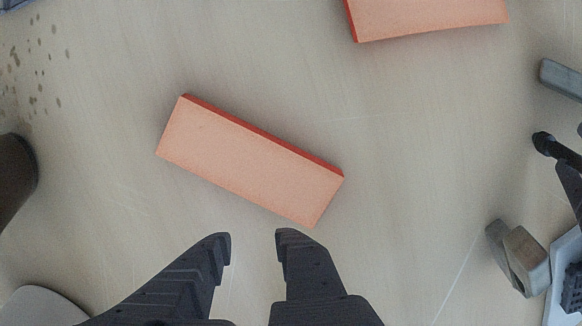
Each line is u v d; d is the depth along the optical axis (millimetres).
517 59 189
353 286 242
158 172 217
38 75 196
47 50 191
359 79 198
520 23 180
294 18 187
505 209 223
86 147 213
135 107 204
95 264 242
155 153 200
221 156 200
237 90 201
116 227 231
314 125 207
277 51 194
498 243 206
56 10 182
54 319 221
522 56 188
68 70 196
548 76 170
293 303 66
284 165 201
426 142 209
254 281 242
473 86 196
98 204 225
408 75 196
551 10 174
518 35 183
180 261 106
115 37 190
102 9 184
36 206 228
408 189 219
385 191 219
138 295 88
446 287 244
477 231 228
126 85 200
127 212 227
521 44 185
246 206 223
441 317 254
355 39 184
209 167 202
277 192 206
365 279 240
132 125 208
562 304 234
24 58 192
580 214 91
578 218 91
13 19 182
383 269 238
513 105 199
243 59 195
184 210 225
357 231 228
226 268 239
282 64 196
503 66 191
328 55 194
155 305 83
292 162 201
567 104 196
